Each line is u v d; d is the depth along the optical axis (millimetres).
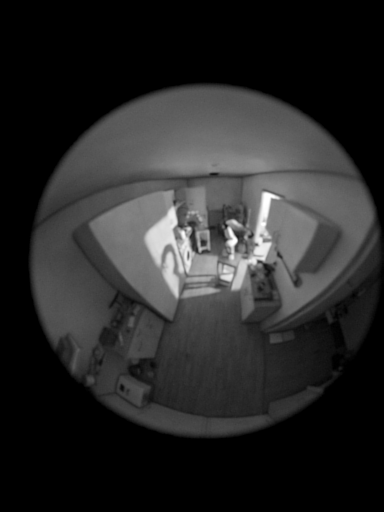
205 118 143
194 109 92
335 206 307
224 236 3763
